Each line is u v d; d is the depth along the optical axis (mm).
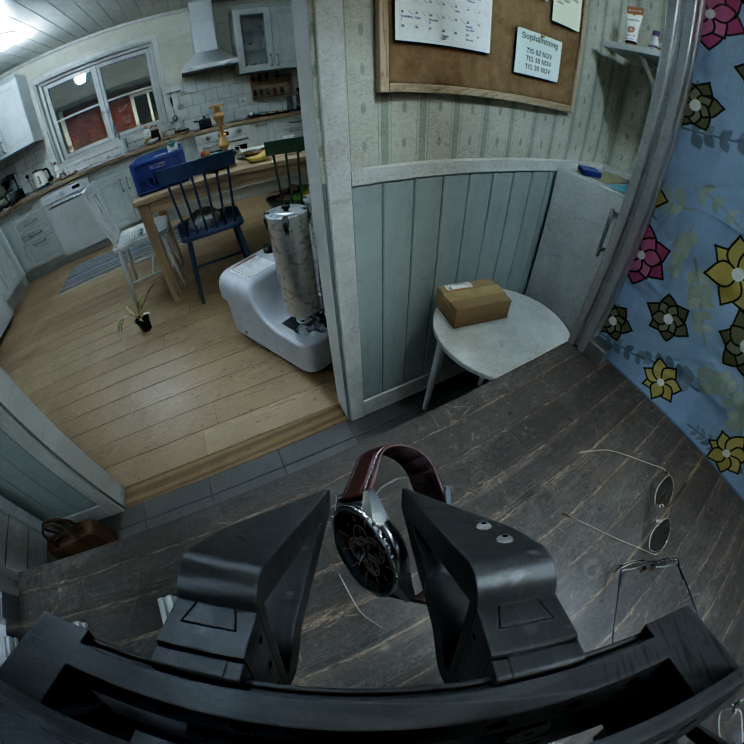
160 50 2189
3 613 216
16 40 961
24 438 657
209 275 2236
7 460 663
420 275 1015
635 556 317
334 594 324
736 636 201
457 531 82
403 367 1299
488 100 690
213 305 1966
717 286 317
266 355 1640
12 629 225
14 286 2248
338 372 1211
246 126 2839
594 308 516
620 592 290
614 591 293
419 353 1281
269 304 1509
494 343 929
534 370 543
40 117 1928
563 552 338
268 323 1482
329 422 1361
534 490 398
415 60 542
